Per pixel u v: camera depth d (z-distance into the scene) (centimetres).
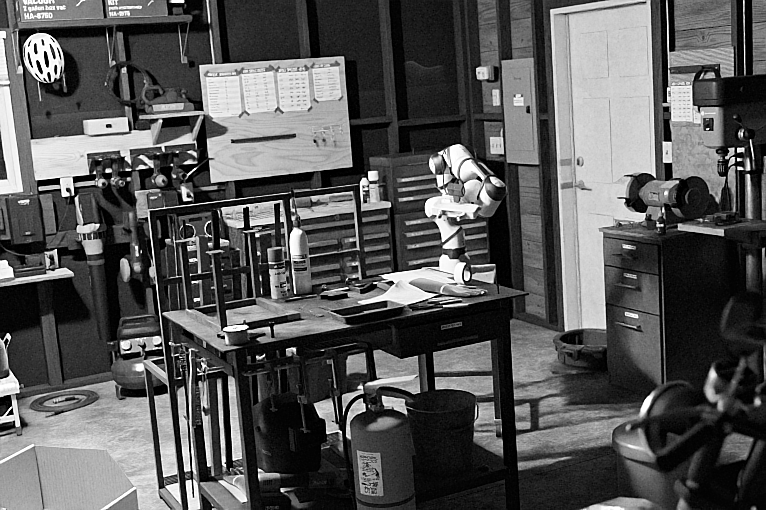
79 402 603.4
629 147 614.1
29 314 630.9
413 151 694.3
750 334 150.3
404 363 639.2
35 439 546.6
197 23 656.9
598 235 651.9
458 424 393.2
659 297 521.6
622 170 623.1
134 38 640.1
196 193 669.6
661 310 523.2
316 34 694.4
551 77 654.5
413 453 422.0
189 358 379.9
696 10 548.9
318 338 357.8
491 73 715.9
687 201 522.5
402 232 673.3
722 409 164.5
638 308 536.7
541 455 470.3
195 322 381.5
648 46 572.4
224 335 351.2
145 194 643.7
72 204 634.9
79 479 439.9
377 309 376.4
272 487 371.1
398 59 724.3
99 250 620.8
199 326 374.5
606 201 640.6
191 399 380.2
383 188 685.5
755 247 493.6
